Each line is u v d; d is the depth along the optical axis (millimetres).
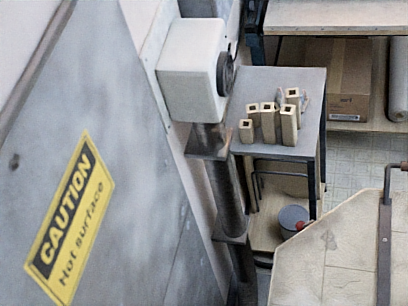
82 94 876
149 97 1152
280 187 2327
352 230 1416
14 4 728
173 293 1407
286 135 1680
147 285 1221
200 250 1629
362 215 1437
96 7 903
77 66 856
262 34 1975
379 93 2432
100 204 964
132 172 1092
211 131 1381
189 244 1514
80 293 920
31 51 770
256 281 2082
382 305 1287
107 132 972
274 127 1676
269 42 2643
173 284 1401
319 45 2433
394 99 2301
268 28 1885
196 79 1167
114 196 1019
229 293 2144
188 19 1252
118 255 1057
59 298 854
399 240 1379
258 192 2347
